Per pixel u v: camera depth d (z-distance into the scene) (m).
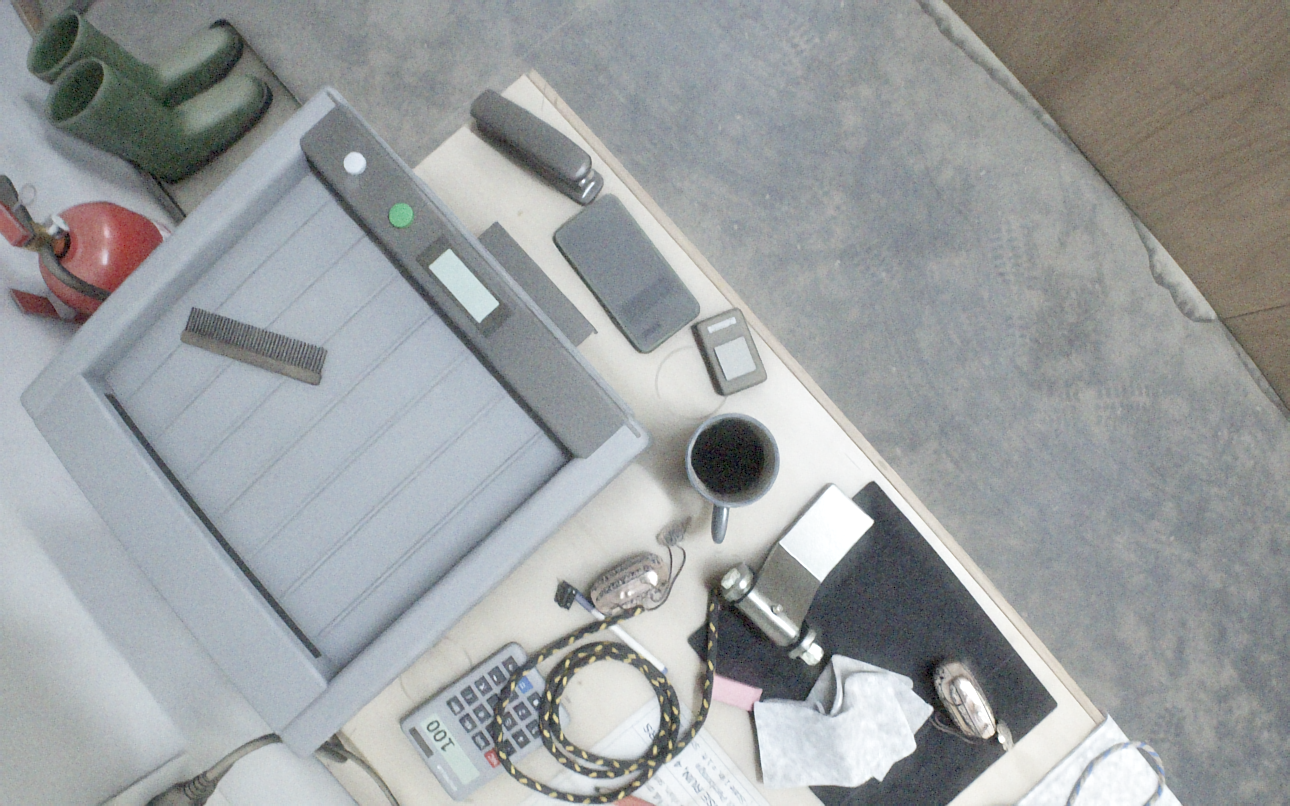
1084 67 1.318
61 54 1.213
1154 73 1.191
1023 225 1.493
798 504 0.726
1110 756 0.712
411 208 0.521
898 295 1.488
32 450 0.667
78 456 0.517
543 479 0.544
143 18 1.514
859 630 0.718
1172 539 1.469
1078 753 0.713
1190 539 1.469
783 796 0.716
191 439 0.545
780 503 0.726
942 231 1.493
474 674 0.706
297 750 0.507
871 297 1.488
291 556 0.542
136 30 1.513
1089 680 1.459
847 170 1.497
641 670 0.713
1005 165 1.498
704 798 0.715
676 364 0.731
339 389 0.547
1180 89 1.168
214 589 0.513
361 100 1.505
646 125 1.501
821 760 0.689
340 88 1.506
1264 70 1.001
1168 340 1.484
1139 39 1.166
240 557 0.538
